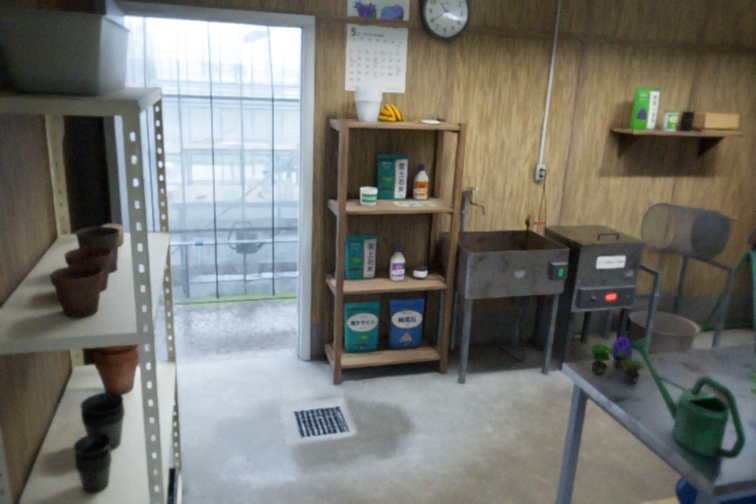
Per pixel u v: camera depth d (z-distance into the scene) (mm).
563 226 4027
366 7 3347
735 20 4063
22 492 1659
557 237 3845
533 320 4287
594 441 3118
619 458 2985
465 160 3785
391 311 3742
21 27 1306
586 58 3820
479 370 3826
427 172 3719
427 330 4007
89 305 1480
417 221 3794
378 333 3941
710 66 4109
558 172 4003
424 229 3823
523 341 4287
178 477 2536
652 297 3904
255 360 3810
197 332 4172
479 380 3697
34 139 1913
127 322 1466
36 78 1353
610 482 2800
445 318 3646
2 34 1305
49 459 1779
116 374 2095
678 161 4258
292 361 3822
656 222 4355
